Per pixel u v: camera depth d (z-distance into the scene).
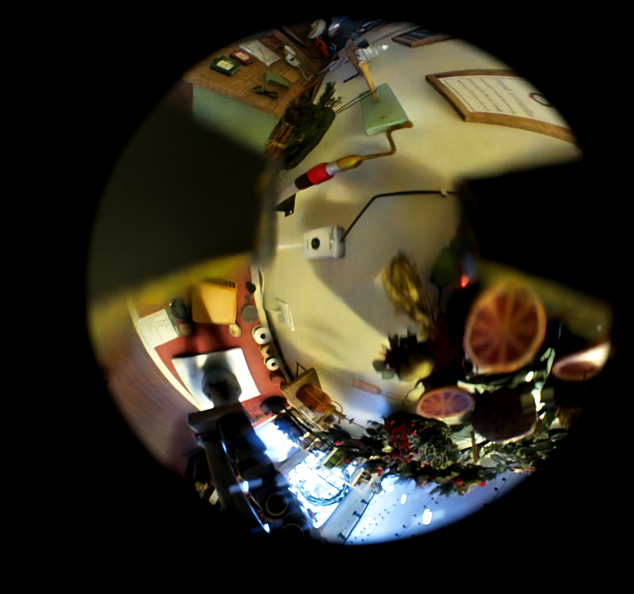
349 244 0.179
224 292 0.218
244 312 0.315
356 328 0.197
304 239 0.195
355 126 0.117
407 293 0.071
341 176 0.163
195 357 0.120
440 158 0.077
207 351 0.173
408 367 0.074
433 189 0.100
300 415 0.630
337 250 0.168
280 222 0.279
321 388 0.333
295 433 0.200
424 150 0.084
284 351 0.437
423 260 0.129
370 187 0.144
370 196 0.147
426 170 0.096
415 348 0.091
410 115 0.060
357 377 0.220
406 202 0.124
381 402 0.197
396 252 0.145
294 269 0.264
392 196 0.131
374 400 0.208
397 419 0.141
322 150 0.171
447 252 0.076
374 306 0.173
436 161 0.083
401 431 0.086
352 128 0.122
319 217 0.202
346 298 0.197
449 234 0.105
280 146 0.108
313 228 0.213
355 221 0.158
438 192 0.095
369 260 0.166
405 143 0.093
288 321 0.312
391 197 0.133
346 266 0.188
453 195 0.088
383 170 0.126
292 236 0.253
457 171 0.072
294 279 0.270
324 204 0.191
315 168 0.125
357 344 0.202
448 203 0.096
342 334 0.217
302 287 0.257
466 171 0.065
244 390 0.240
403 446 0.051
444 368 0.070
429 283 0.128
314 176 0.134
